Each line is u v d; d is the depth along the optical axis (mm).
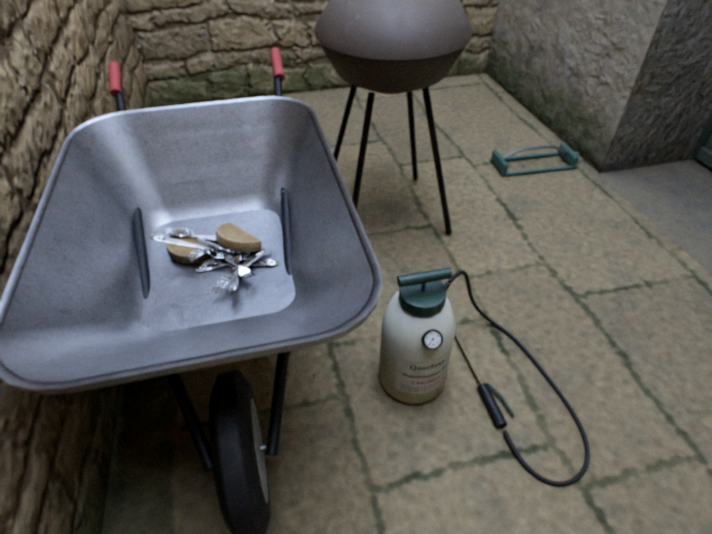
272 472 1148
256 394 1303
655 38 1723
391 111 2541
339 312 820
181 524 1065
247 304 1088
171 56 2443
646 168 2123
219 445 852
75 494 967
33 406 862
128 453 1184
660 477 1137
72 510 943
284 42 2523
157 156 1290
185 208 1324
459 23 1327
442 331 1111
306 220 1163
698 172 2098
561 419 1246
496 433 1219
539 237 1782
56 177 1035
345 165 2152
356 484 1127
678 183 2036
